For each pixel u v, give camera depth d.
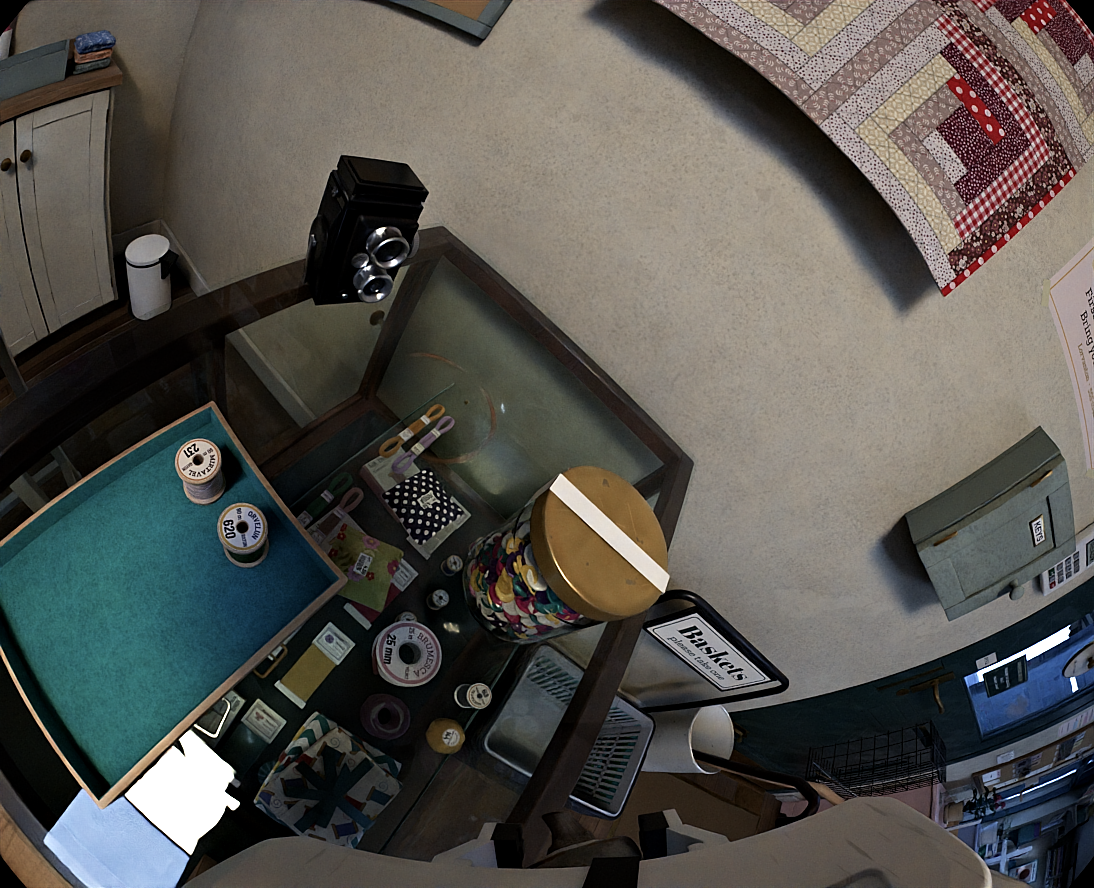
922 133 0.232
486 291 0.598
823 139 0.339
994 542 0.382
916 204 0.280
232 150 0.726
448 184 0.589
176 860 0.138
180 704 0.147
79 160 0.397
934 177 0.251
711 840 0.085
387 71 0.495
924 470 0.482
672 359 0.601
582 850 0.097
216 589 0.198
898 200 0.291
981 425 0.398
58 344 0.705
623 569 0.242
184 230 1.017
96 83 0.275
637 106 0.417
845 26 0.200
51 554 0.126
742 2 0.238
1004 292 0.298
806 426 0.554
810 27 0.221
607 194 0.506
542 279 0.621
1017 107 0.129
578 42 0.385
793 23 0.227
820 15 0.205
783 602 0.749
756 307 0.503
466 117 0.509
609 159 0.476
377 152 0.599
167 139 0.805
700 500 0.713
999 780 0.670
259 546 0.203
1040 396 0.317
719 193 0.442
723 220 0.460
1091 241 0.159
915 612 0.602
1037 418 0.331
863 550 0.604
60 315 0.637
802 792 0.514
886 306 0.410
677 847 0.094
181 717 0.143
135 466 0.193
